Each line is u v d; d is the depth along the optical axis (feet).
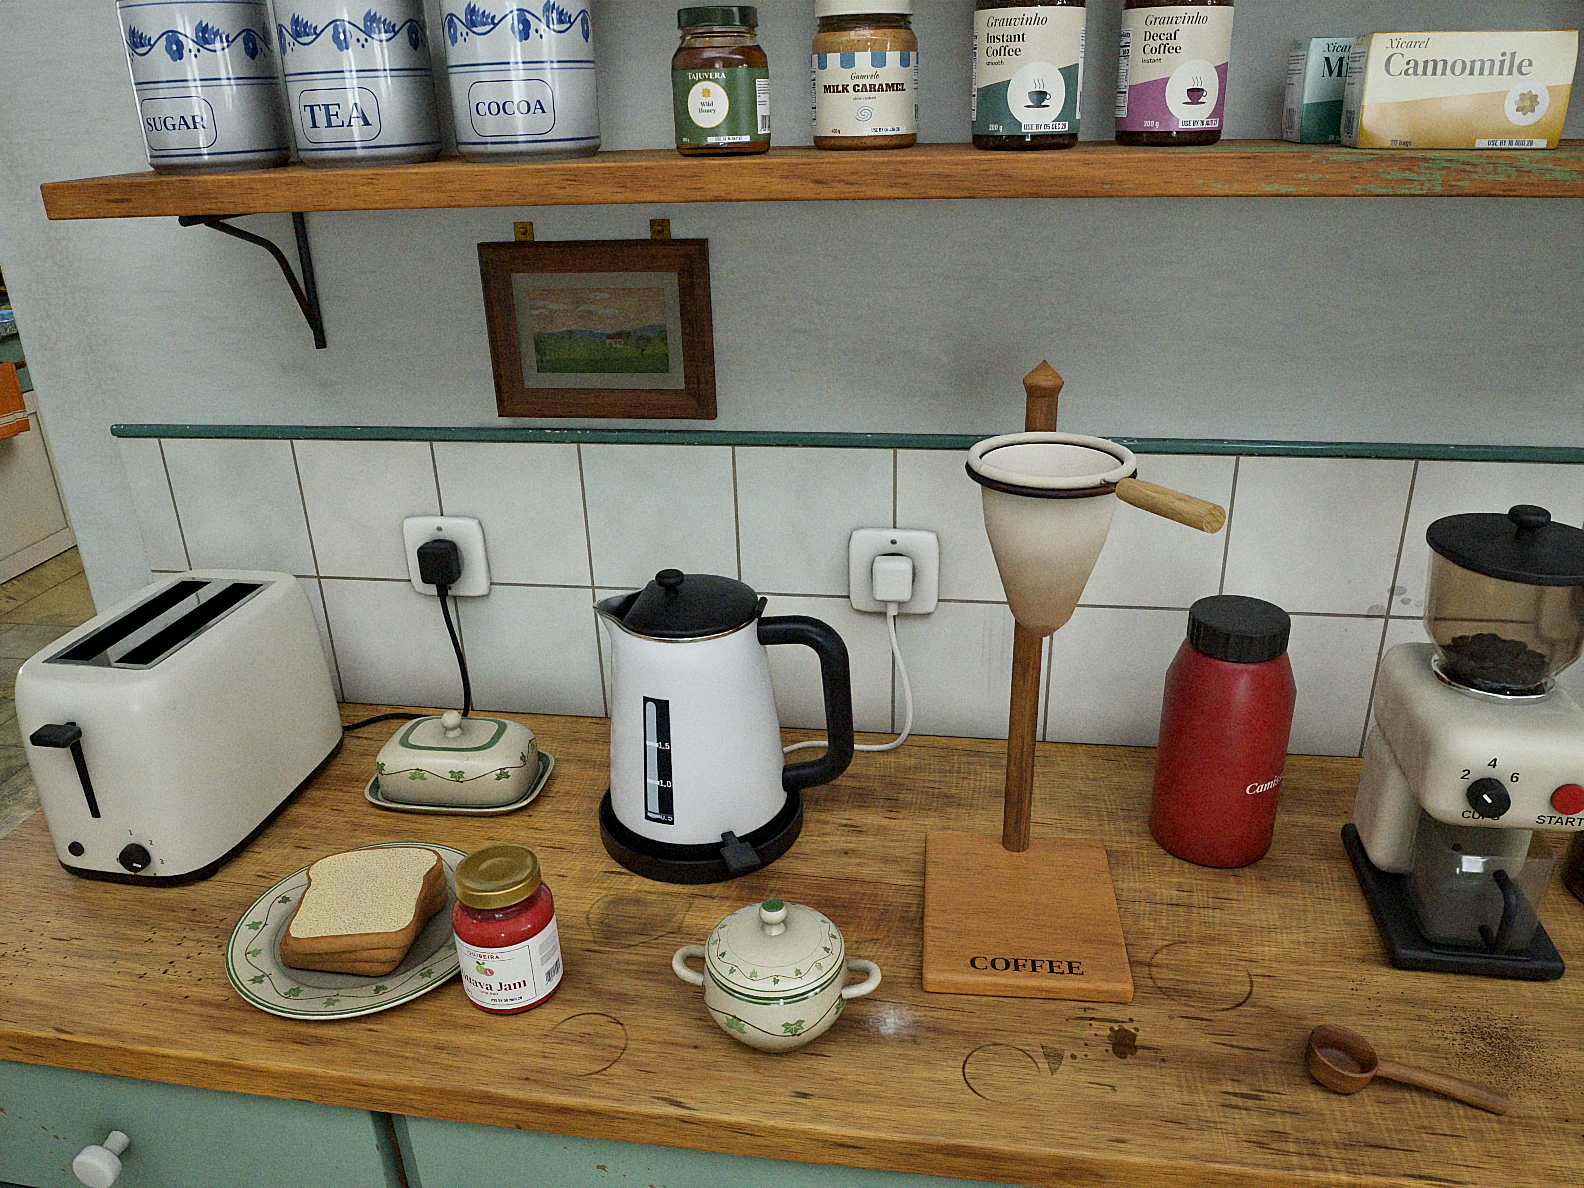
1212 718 2.960
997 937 2.818
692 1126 2.434
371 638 4.006
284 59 2.821
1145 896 3.032
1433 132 2.418
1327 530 3.340
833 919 2.988
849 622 3.697
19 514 12.502
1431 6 2.809
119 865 3.136
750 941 2.505
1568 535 2.590
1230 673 2.926
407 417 3.687
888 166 2.541
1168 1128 2.349
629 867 3.185
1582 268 2.988
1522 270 3.014
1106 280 3.194
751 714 3.091
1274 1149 2.290
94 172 3.520
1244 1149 2.293
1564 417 3.143
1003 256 3.211
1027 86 2.556
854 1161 2.401
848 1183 2.486
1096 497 2.343
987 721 3.761
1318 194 2.428
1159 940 2.874
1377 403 3.209
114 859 3.130
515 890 2.590
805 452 3.494
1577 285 3.006
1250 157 2.419
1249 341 3.198
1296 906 2.973
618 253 3.310
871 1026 2.640
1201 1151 2.293
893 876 3.144
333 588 3.949
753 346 3.423
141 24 2.792
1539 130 2.372
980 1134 2.353
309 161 2.901
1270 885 3.055
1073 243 3.169
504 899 2.583
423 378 3.625
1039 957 2.748
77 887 3.178
